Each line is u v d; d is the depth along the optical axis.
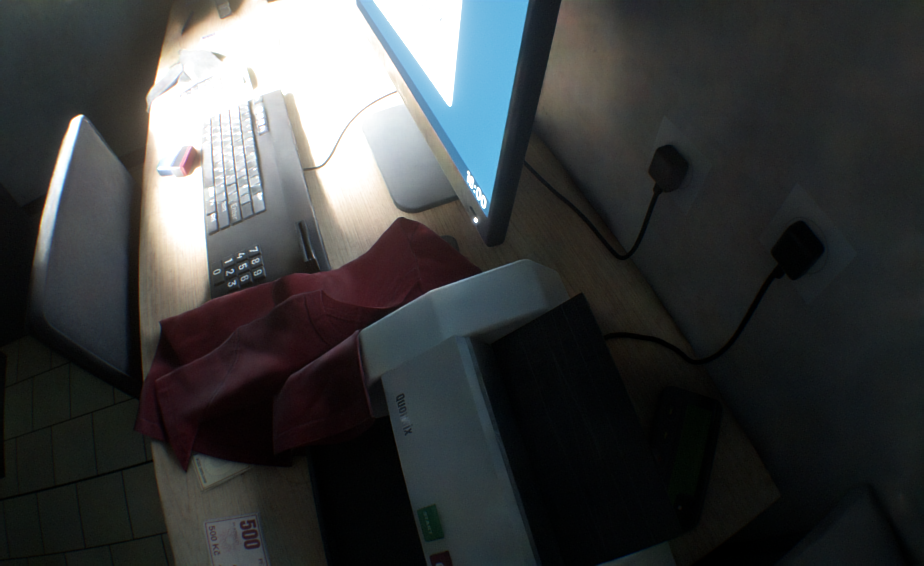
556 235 0.629
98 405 1.192
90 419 1.162
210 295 0.577
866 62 0.225
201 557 0.389
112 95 1.520
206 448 0.455
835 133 0.273
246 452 0.456
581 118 0.614
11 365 1.237
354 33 0.943
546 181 0.685
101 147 0.645
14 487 0.980
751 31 0.311
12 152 1.403
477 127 0.428
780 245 0.337
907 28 0.183
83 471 1.061
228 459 0.450
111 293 0.552
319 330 0.471
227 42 0.961
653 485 0.269
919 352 0.237
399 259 0.581
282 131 0.723
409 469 0.328
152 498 1.047
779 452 0.419
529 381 0.348
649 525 0.260
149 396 0.483
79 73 1.370
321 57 0.891
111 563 0.913
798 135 0.308
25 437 1.090
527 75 0.331
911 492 0.245
